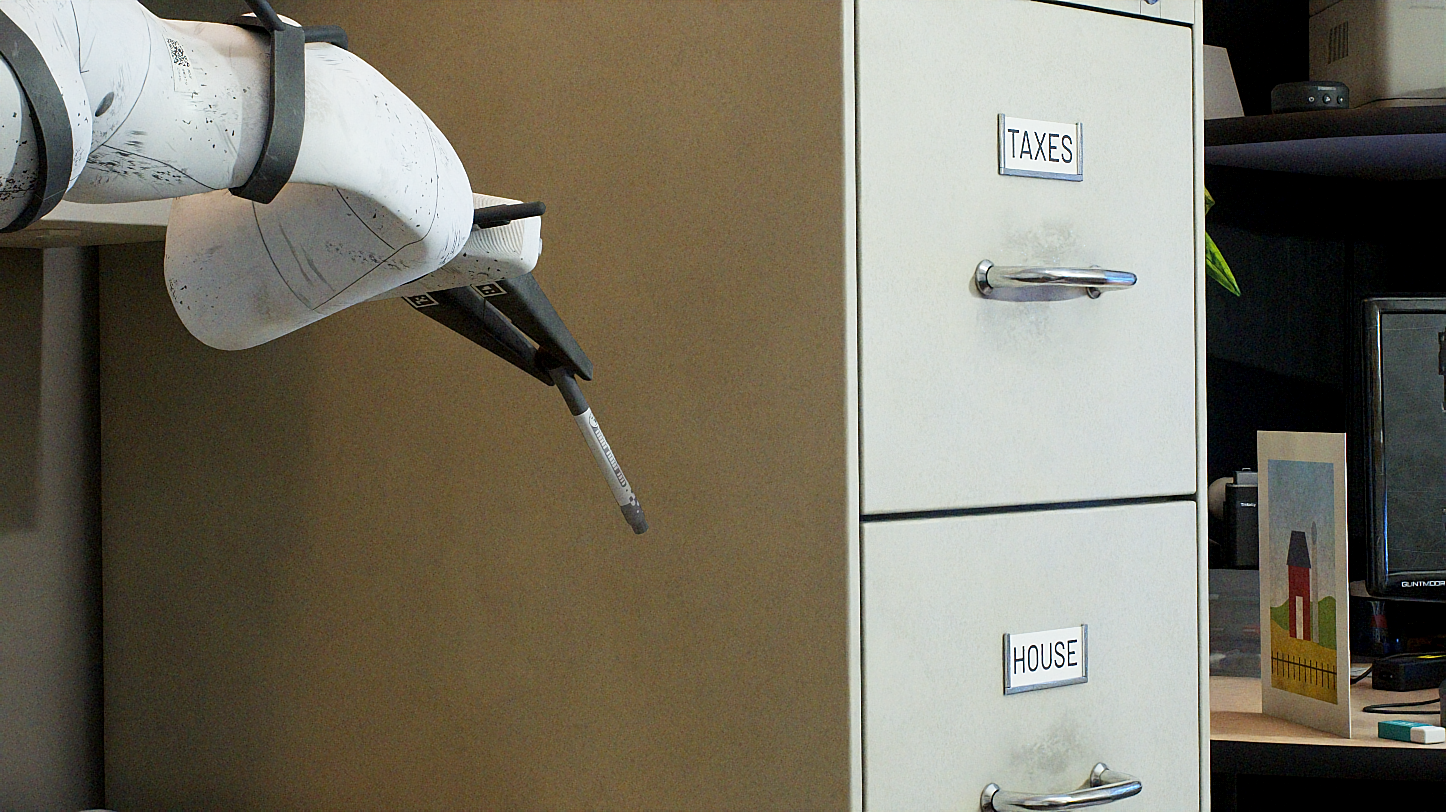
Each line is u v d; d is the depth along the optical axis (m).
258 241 1.248
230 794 1.921
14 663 1.980
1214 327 3.030
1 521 1.973
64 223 1.715
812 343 1.589
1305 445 2.400
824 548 1.585
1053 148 1.727
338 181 1.182
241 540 1.911
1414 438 2.780
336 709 1.850
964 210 1.658
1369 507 2.767
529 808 1.737
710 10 1.636
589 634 1.703
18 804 1.982
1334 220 3.228
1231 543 2.842
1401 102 2.759
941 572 1.639
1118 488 1.780
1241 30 3.076
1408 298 2.781
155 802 1.973
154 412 1.970
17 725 1.981
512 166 1.741
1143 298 1.804
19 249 1.985
